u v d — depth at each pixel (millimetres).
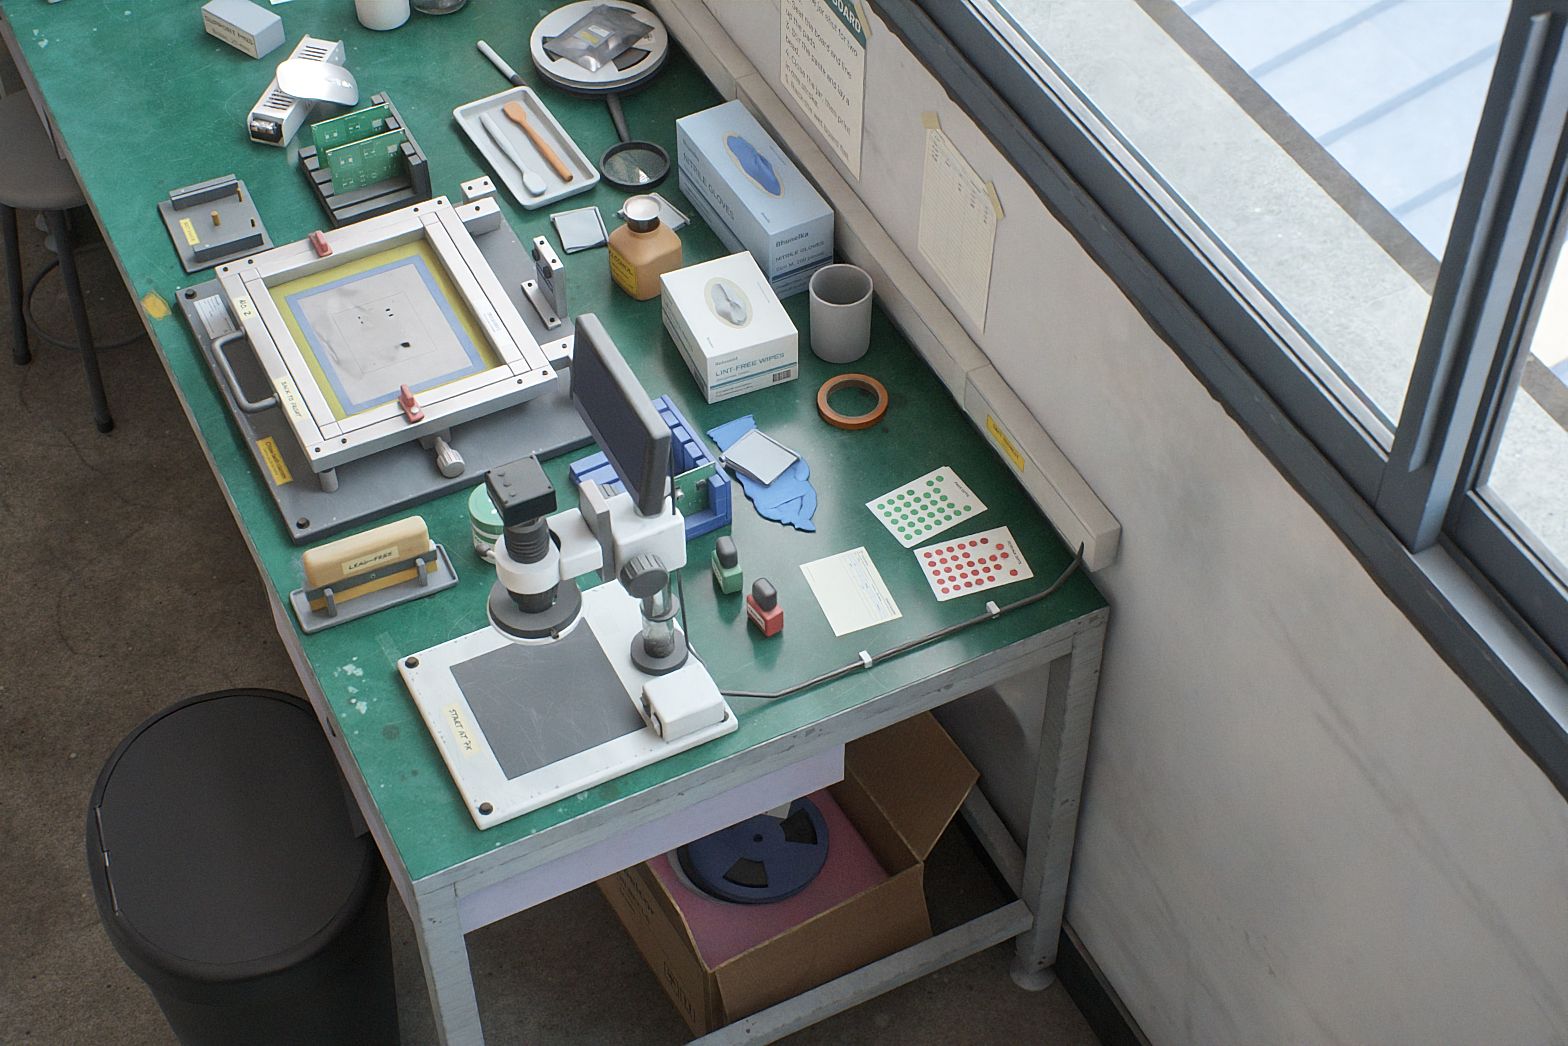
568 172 3001
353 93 3112
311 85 3066
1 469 3731
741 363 2721
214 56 3193
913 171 2665
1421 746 2085
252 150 3061
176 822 2623
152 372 3872
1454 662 1990
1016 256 2496
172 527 3647
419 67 3172
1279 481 2153
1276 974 2518
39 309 3974
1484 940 2100
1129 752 2671
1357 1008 2372
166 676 3454
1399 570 2022
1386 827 2192
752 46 2990
